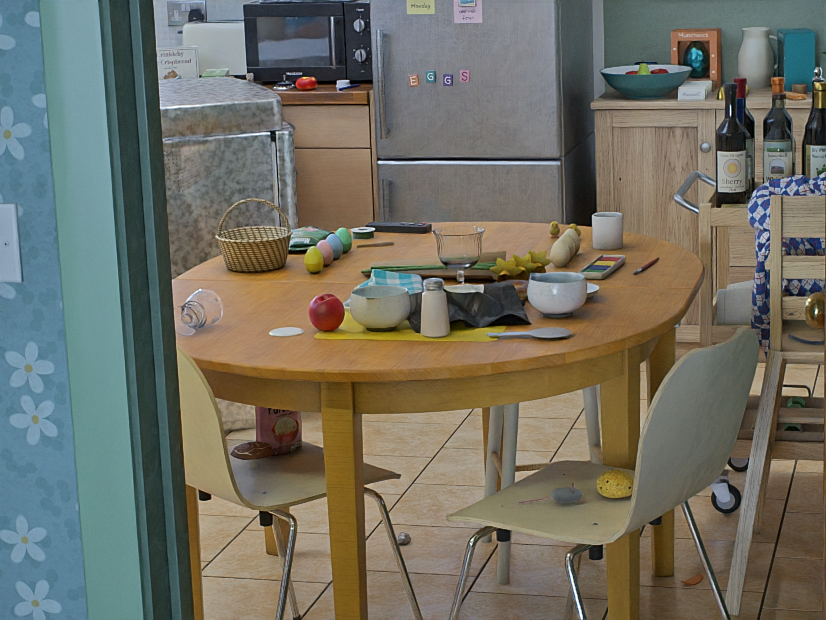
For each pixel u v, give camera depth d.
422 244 4.708
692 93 6.275
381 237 4.814
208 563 4.786
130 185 2.117
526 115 6.164
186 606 2.268
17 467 2.204
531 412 5.954
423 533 4.932
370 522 5.029
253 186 5.723
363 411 3.669
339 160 6.425
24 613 2.244
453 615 3.672
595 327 3.828
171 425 2.213
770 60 6.489
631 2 6.671
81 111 2.074
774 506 5.028
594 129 6.800
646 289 4.137
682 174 6.314
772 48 6.587
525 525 3.598
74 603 2.225
